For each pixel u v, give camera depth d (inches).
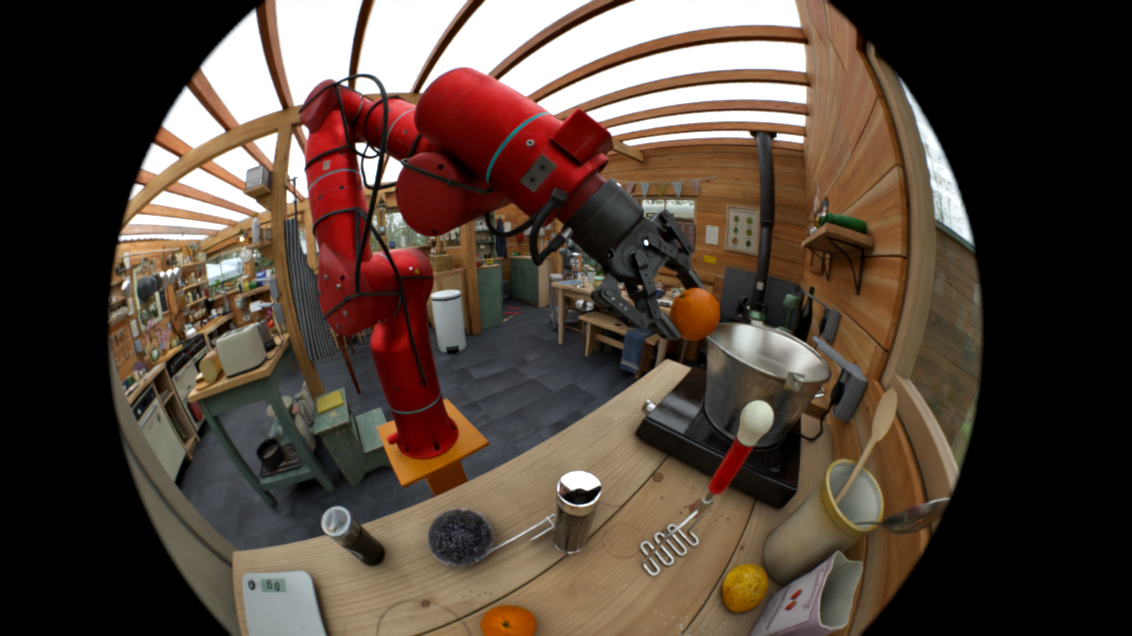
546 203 7.41
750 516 9.64
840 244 15.50
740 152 66.79
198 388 13.56
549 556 9.79
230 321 71.69
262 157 30.31
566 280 118.42
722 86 33.46
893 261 5.59
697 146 80.49
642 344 83.72
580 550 10.07
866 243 9.60
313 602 3.26
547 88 49.13
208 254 48.77
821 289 31.89
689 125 63.60
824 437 12.95
